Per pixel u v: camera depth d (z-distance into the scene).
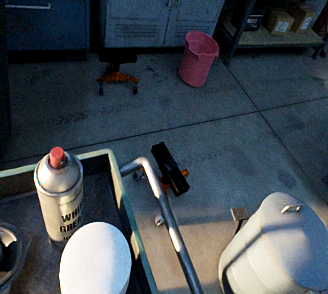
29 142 1.493
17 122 1.549
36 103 1.673
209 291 1.290
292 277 0.916
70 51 1.948
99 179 0.548
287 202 1.100
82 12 1.745
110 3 1.842
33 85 1.755
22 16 1.596
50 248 0.444
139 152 1.676
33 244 0.440
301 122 2.423
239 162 1.881
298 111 2.523
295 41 2.949
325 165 2.146
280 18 2.774
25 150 1.456
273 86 2.671
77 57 2.007
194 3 2.164
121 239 0.314
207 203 1.594
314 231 1.043
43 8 1.584
